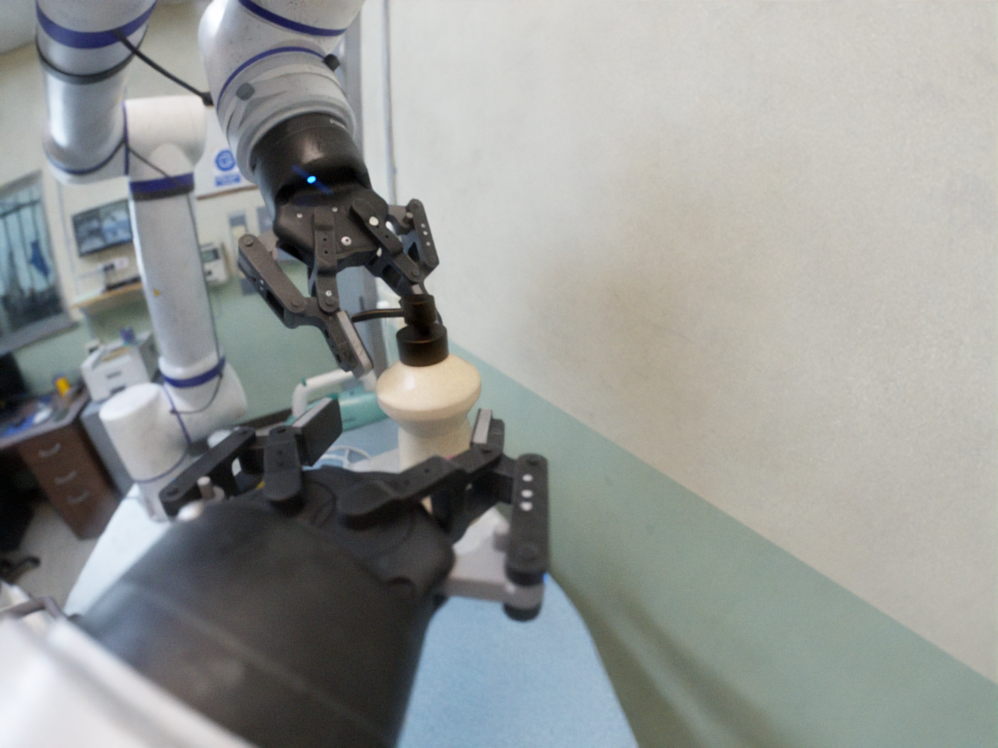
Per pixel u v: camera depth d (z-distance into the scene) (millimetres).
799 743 221
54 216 1102
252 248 176
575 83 317
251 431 146
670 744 433
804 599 238
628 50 255
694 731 379
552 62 329
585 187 358
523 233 464
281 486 101
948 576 122
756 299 245
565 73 322
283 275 183
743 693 300
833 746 181
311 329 2339
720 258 262
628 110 283
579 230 384
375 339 1171
